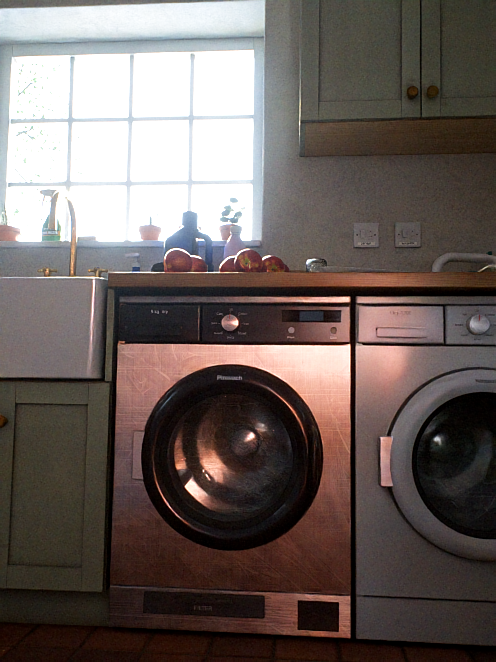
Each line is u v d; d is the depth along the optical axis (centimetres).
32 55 258.8
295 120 222.5
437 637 151.1
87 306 161.2
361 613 153.0
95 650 148.0
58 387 162.3
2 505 161.0
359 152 216.2
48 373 160.9
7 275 227.1
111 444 162.6
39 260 226.4
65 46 257.9
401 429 151.3
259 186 246.3
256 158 247.3
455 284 151.9
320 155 219.5
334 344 160.7
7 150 256.4
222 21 241.3
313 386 158.2
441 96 189.1
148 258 223.0
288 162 221.5
